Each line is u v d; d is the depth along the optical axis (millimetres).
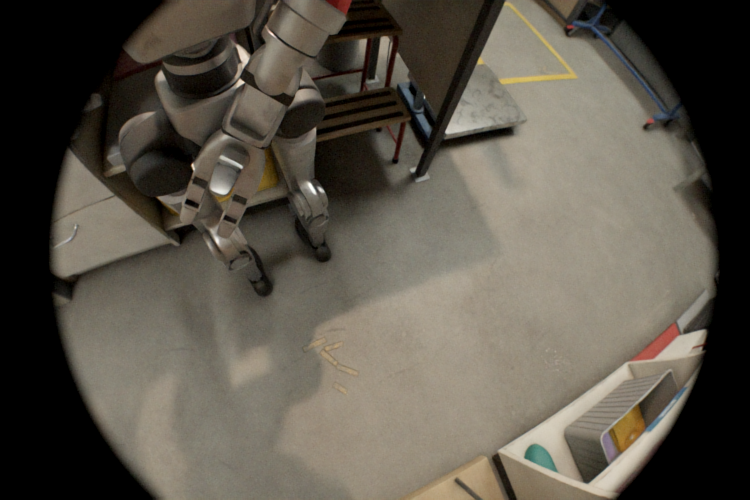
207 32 253
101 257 837
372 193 1202
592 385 1054
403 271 1103
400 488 849
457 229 1203
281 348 945
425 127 1298
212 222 628
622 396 862
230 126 317
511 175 1351
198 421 828
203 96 323
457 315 1074
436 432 924
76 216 638
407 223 1177
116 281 926
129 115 630
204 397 856
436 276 1116
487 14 628
